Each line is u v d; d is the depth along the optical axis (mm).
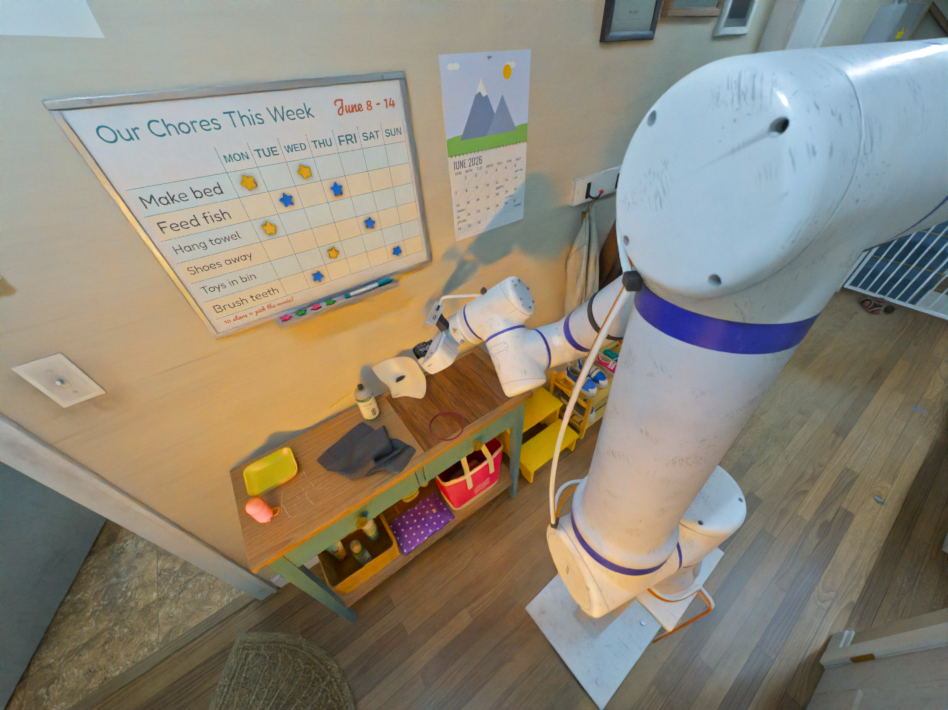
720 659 1224
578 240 1351
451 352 833
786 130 158
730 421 300
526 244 1250
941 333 2461
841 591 1357
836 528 1529
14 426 660
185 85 570
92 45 497
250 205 698
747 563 1442
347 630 1329
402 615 1357
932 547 1459
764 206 174
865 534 1506
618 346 2067
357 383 1124
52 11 465
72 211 569
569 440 1773
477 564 1481
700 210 205
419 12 704
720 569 1430
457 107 846
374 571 1298
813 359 2319
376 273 945
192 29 543
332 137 720
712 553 786
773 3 1361
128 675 1254
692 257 219
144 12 509
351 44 667
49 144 520
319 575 1474
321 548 931
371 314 1016
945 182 197
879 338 2448
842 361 2294
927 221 231
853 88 160
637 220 250
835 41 1835
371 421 1094
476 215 1049
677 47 1180
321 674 1231
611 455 403
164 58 542
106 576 1505
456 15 745
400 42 712
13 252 555
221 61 579
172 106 567
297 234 778
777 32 1392
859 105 159
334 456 1002
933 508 1576
